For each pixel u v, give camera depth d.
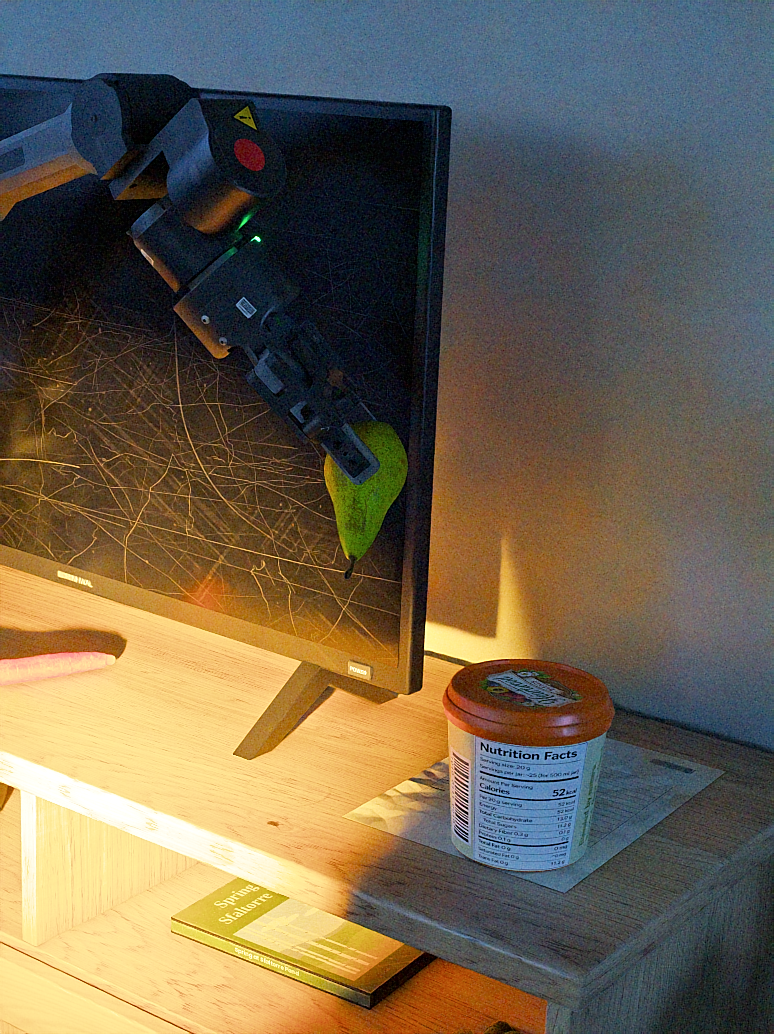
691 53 1.318
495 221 1.449
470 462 1.511
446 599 1.555
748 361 1.339
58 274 1.455
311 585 1.343
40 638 1.549
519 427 1.474
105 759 1.300
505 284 1.455
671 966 1.165
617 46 1.353
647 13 1.333
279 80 1.553
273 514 1.354
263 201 1.100
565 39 1.378
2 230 1.489
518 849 1.143
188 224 1.117
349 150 1.242
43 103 1.428
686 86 1.326
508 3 1.402
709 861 1.179
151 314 1.396
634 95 1.352
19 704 1.397
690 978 1.197
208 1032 1.248
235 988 1.303
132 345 1.416
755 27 1.285
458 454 1.516
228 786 1.263
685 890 1.138
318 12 1.513
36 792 1.287
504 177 1.435
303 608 1.353
